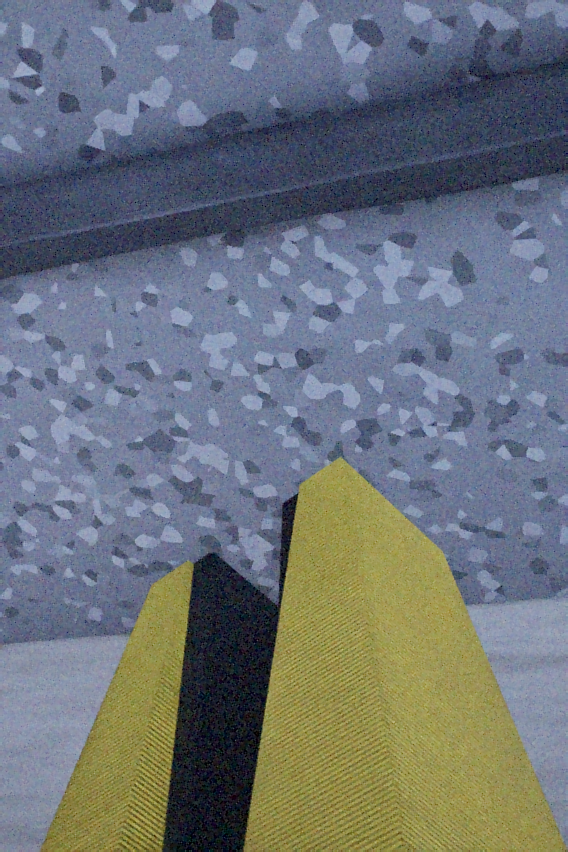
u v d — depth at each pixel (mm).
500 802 78
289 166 150
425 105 144
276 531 194
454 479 182
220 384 180
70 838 87
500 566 190
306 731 77
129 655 99
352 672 78
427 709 79
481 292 163
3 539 206
